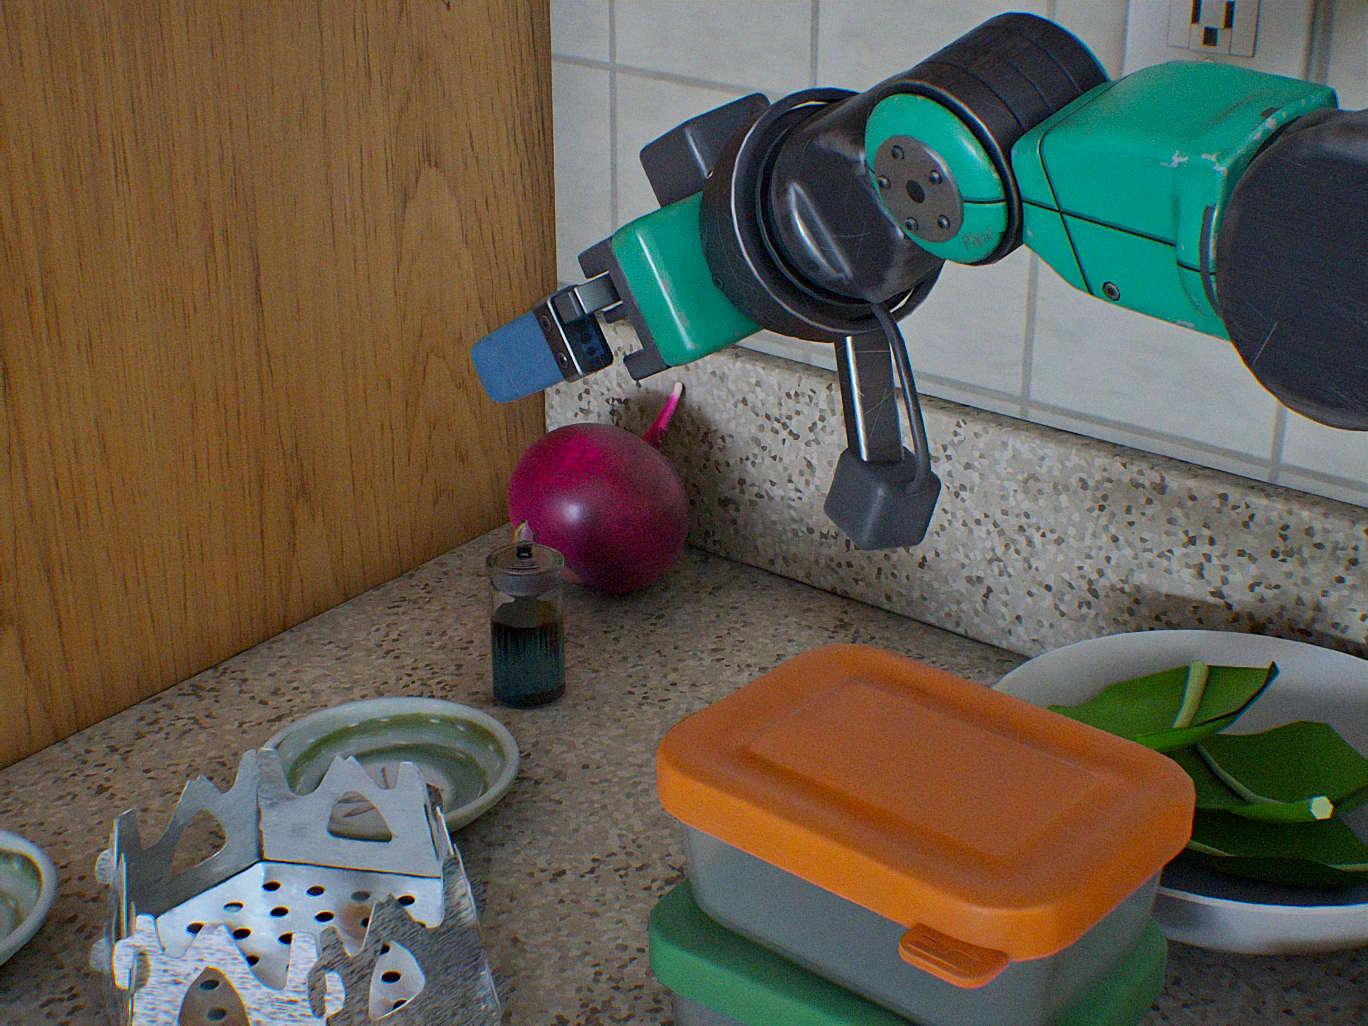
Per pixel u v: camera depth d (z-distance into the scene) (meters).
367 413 0.934
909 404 0.483
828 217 0.466
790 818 0.582
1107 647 0.802
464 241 0.957
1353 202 0.343
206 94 0.820
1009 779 0.602
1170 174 0.377
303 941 0.610
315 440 0.913
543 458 0.919
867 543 0.497
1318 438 0.799
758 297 0.485
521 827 0.781
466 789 0.787
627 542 0.909
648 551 0.916
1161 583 0.846
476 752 0.804
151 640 0.867
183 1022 0.651
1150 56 0.786
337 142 0.881
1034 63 0.420
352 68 0.877
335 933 0.614
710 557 0.991
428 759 0.807
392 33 0.890
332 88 0.871
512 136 0.965
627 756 0.827
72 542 0.822
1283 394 0.364
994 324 0.872
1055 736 0.625
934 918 0.554
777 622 0.931
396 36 0.893
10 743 0.822
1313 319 0.355
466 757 0.805
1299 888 0.735
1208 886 0.736
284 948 0.685
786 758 0.613
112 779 0.812
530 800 0.798
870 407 0.496
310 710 0.860
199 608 0.883
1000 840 0.574
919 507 0.499
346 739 0.813
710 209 0.488
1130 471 0.839
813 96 0.491
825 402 0.922
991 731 0.630
